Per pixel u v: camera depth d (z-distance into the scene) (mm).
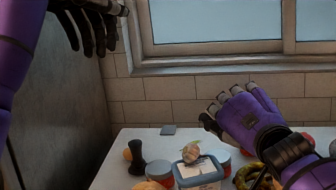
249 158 1273
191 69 1573
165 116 1649
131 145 1222
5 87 672
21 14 682
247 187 1120
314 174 677
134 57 1639
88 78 1461
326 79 1457
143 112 1660
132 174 1251
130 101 1649
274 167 763
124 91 1634
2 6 664
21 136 1029
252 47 1582
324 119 1527
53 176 1189
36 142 1101
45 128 1152
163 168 1175
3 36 658
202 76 1544
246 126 931
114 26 1051
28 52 702
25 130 1048
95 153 1509
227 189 1151
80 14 1035
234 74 1517
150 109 1648
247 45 1582
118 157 1363
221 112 1003
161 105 1631
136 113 1668
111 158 1362
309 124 1548
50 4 890
